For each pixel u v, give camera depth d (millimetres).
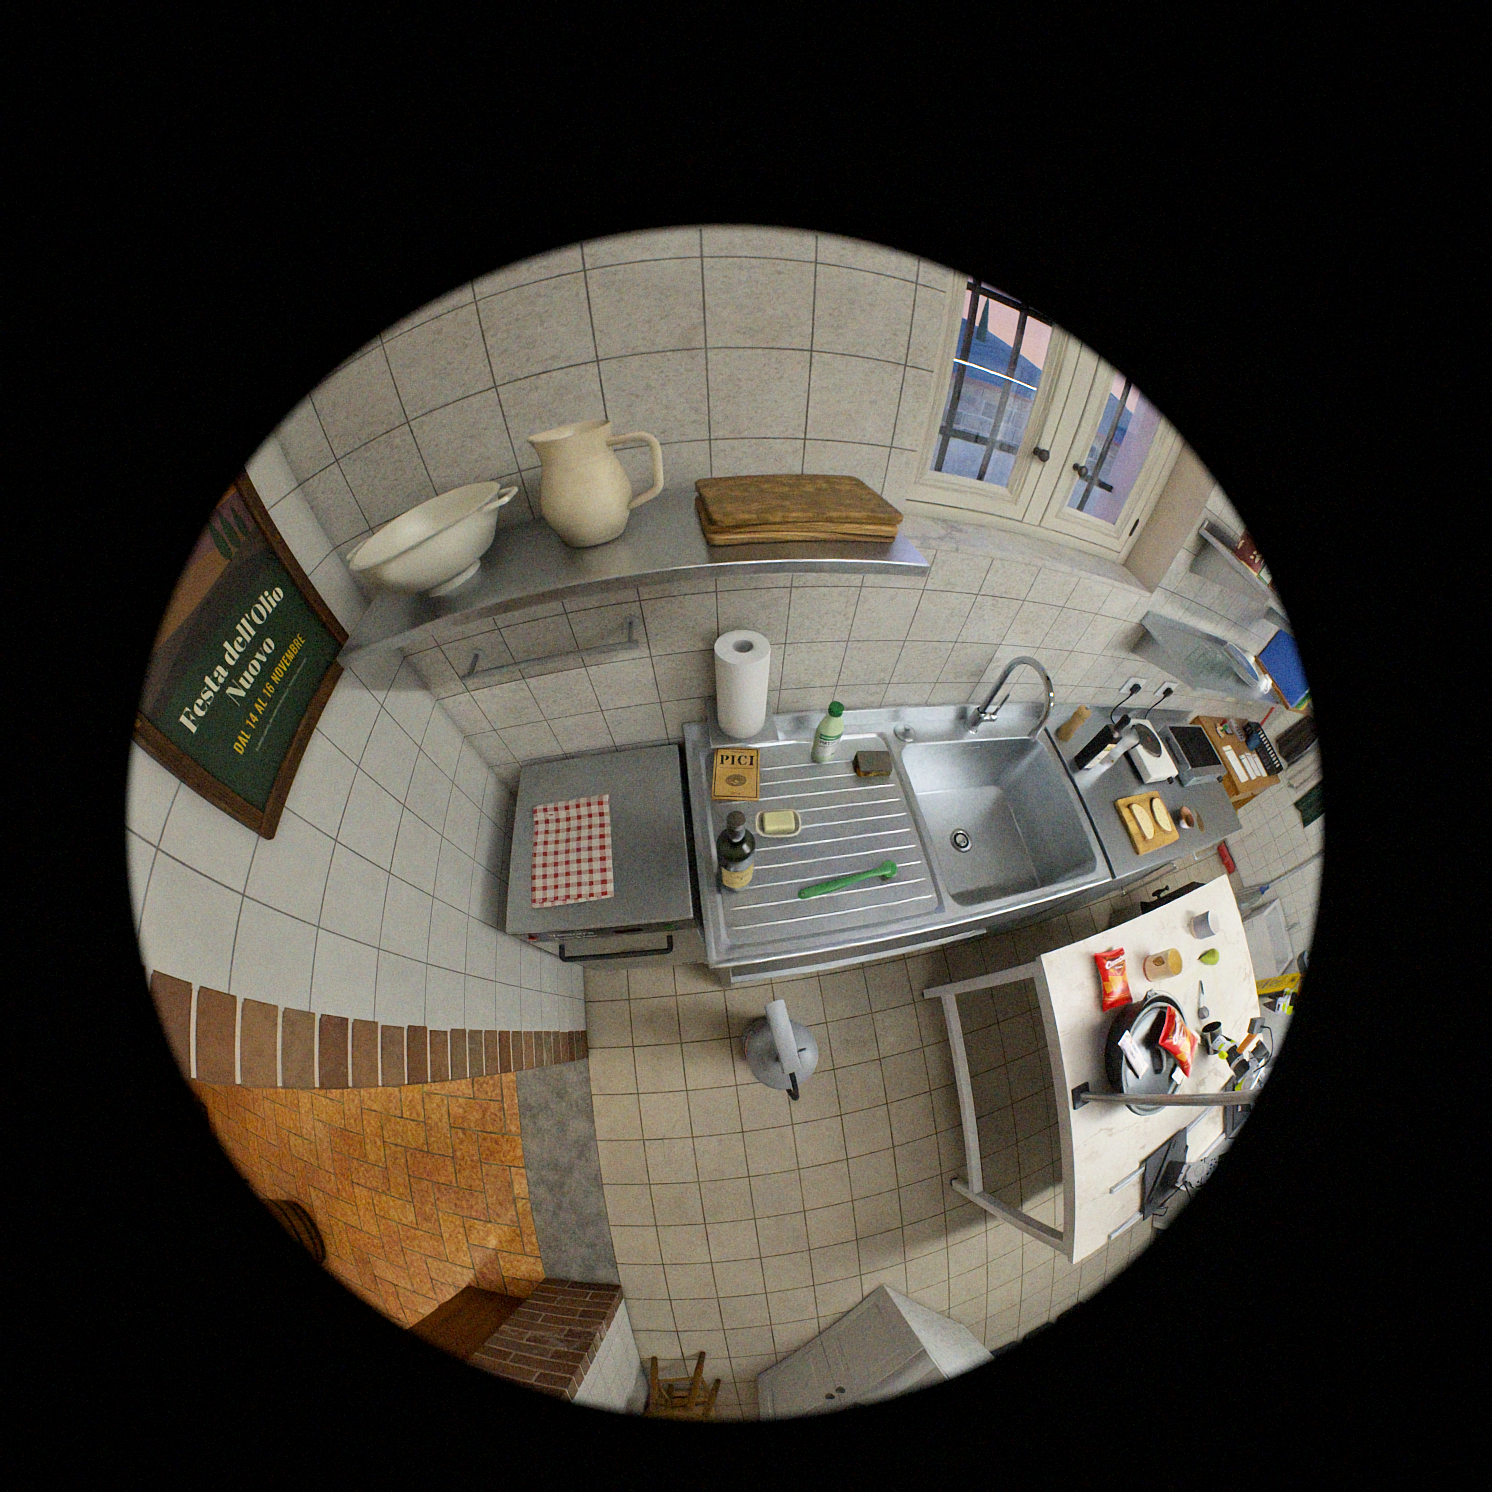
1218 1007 711
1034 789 1199
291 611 381
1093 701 1130
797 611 804
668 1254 1143
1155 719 1205
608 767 1102
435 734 848
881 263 196
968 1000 1600
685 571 438
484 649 762
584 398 383
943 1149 1306
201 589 198
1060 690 1076
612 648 740
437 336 221
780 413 440
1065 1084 725
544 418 396
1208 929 768
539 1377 422
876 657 939
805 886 950
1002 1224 1082
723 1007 1643
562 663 844
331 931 477
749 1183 1302
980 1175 1074
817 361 360
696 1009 1641
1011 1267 947
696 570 438
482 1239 1104
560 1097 1461
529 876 965
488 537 427
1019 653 932
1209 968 780
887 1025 1579
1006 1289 883
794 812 1014
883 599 783
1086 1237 489
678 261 209
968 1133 1164
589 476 378
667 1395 650
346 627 526
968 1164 1123
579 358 325
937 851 1273
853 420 447
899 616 826
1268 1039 692
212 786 265
